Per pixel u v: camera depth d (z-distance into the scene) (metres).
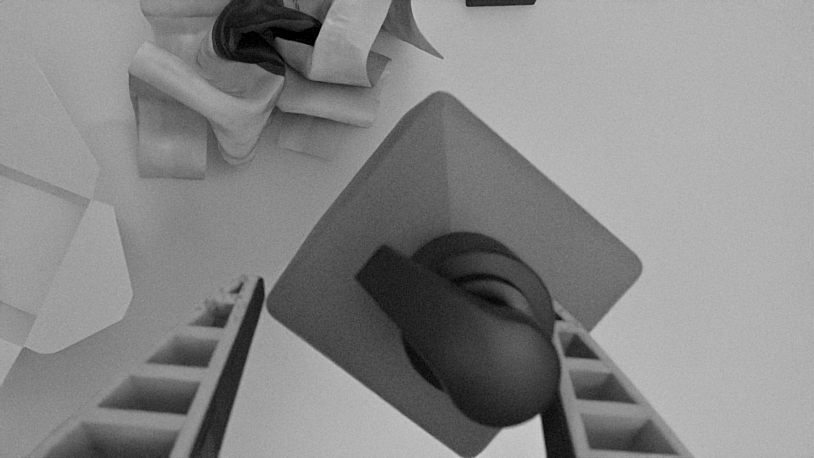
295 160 0.447
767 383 0.441
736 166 0.465
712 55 0.478
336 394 0.423
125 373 0.113
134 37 0.454
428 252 0.130
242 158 0.414
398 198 0.144
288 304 0.150
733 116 0.471
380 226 0.145
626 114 0.466
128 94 0.447
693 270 0.451
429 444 0.422
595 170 0.458
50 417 0.411
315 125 0.445
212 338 0.123
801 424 0.438
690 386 0.438
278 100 0.408
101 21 0.454
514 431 0.426
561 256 0.147
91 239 0.360
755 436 0.435
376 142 0.452
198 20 0.440
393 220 0.144
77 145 0.360
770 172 0.466
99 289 0.347
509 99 0.463
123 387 0.111
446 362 0.095
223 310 0.135
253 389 0.421
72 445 0.102
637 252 0.450
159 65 0.349
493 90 0.463
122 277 0.344
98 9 0.456
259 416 0.418
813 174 0.468
